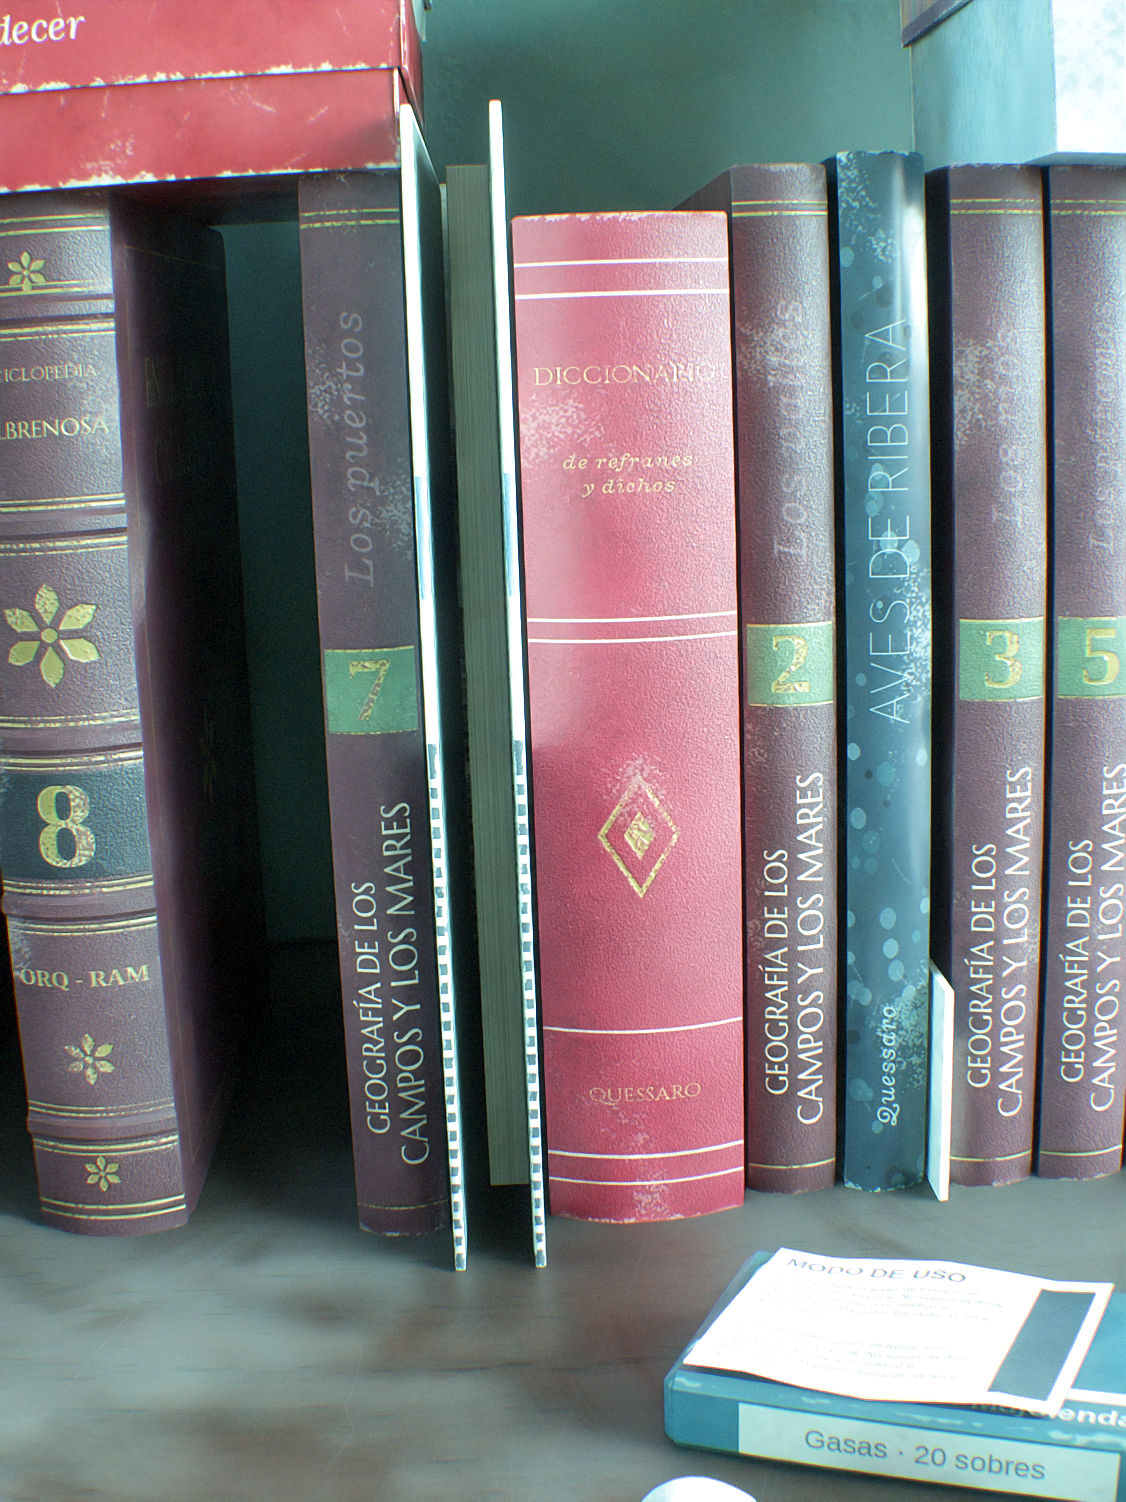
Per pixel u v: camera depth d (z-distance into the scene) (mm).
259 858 693
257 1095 606
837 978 525
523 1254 494
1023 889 504
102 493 470
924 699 495
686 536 474
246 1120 586
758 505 485
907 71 705
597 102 704
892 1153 519
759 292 473
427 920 491
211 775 591
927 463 483
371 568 469
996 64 477
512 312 499
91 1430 411
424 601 450
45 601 471
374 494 465
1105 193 465
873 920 505
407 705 478
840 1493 380
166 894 506
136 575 484
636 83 703
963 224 468
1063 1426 367
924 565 488
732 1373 395
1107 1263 472
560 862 492
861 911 506
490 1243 501
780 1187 523
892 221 468
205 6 430
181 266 559
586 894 492
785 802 499
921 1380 384
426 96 701
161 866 502
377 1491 387
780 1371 390
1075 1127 516
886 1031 511
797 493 483
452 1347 447
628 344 462
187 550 560
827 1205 515
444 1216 509
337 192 450
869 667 492
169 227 539
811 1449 386
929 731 498
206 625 592
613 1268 484
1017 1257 479
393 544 469
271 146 440
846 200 468
